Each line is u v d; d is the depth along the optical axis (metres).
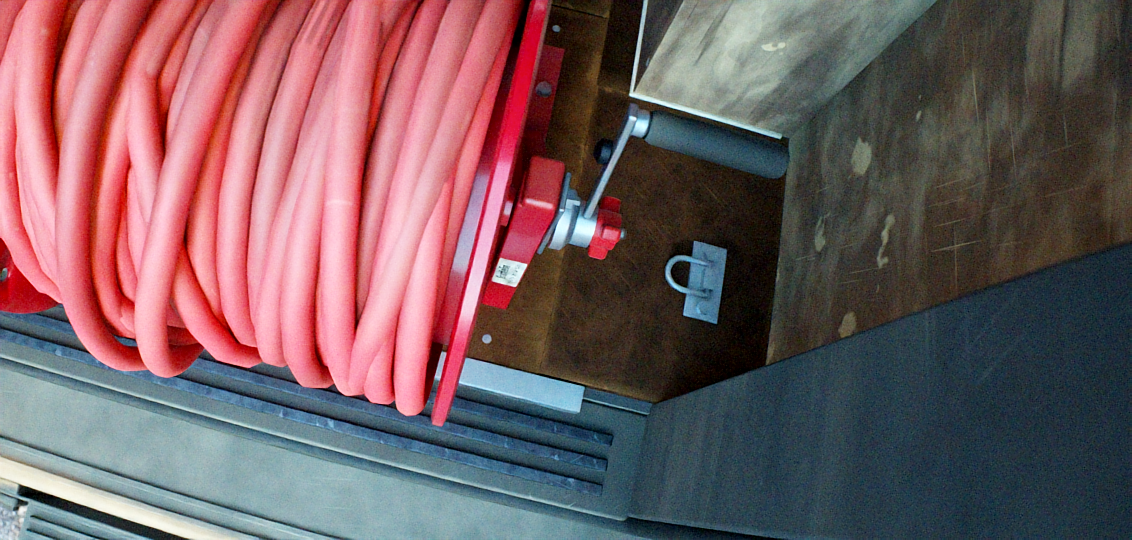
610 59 0.696
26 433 0.699
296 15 0.329
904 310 0.431
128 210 0.346
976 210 0.380
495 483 0.628
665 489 0.541
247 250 0.354
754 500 0.386
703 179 0.669
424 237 0.312
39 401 0.706
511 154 0.293
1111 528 0.174
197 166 0.309
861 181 0.520
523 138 0.649
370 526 0.682
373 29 0.305
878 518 0.269
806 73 0.577
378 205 0.323
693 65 0.615
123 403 0.668
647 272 0.649
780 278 0.638
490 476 0.629
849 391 0.315
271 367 0.649
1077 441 0.188
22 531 0.799
